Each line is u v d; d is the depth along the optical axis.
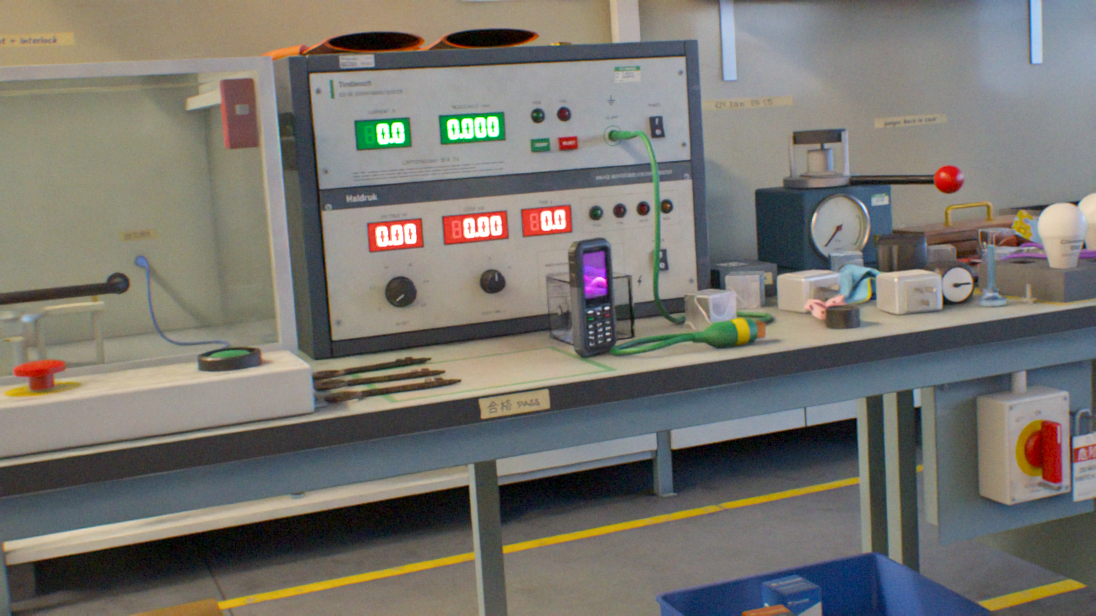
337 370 1.433
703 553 3.133
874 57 2.307
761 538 3.215
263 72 1.333
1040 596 2.738
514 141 1.600
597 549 3.209
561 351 1.491
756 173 2.233
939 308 1.606
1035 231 2.168
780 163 2.250
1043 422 1.583
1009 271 1.686
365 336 1.554
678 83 1.681
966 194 2.412
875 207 1.978
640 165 1.670
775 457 3.939
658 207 1.545
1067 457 1.623
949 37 2.366
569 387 1.330
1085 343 1.651
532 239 1.620
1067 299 1.610
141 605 3.018
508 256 1.610
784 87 2.240
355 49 1.652
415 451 1.314
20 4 1.762
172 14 1.839
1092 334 1.654
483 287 1.596
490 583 2.118
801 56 2.248
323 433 1.234
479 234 1.592
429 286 1.573
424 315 1.574
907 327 1.511
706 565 3.050
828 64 2.271
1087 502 1.716
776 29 2.224
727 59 2.187
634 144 1.664
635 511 3.494
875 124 2.319
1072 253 1.634
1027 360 1.616
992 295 1.614
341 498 3.269
